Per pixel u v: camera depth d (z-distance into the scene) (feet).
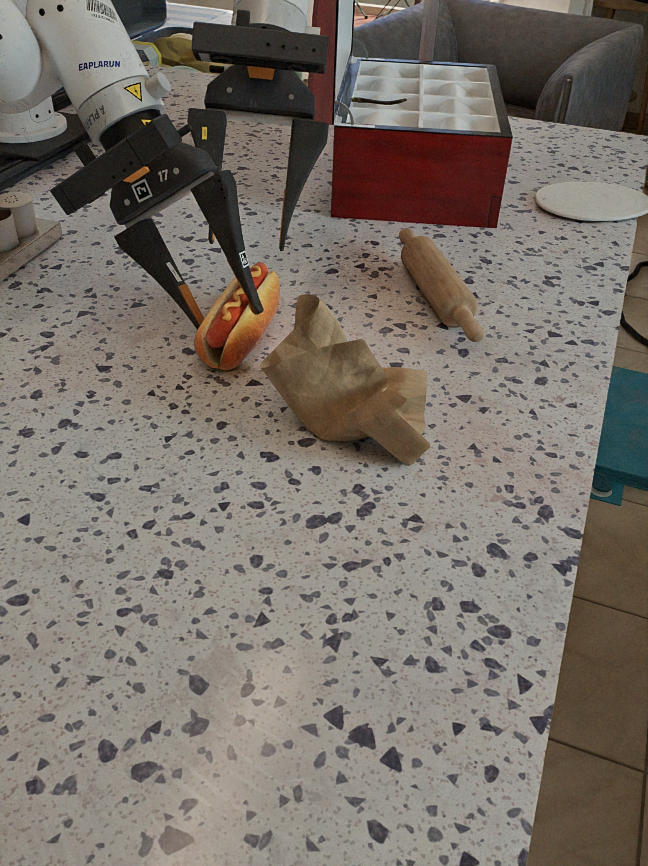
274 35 2.396
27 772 1.473
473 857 1.378
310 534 1.960
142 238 2.519
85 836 1.387
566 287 2.978
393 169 3.244
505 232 3.335
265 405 2.361
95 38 2.295
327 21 2.928
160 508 2.016
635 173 3.899
